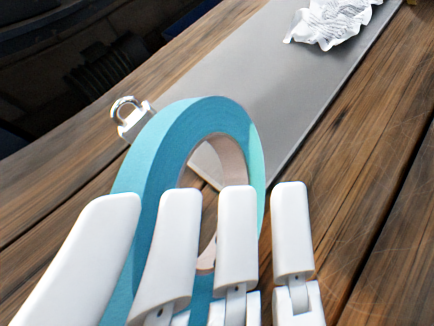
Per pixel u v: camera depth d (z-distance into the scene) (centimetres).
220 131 24.8
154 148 19.4
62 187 39.3
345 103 36.7
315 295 10.8
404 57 39.8
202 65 51.3
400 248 23.8
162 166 19.5
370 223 25.8
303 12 52.1
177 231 10.6
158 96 48.7
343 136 33.2
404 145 30.4
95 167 40.2
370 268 23.2
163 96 47.6
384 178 28.4
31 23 131.8
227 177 27.6
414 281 21.8
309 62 43.9
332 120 35.3
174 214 10.9
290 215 12.3
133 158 19.4
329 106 37.0
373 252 24.1
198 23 65.2
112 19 204.9
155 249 10.2
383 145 31.0
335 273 23.6
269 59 47.3
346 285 22.8
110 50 167.3
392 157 29.8
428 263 22.5
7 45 130.2
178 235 10.6
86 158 42.1
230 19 62.4
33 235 35.5
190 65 53.2
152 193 18.6
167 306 9.7
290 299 10.4
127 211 10.6
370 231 25.3
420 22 44.4
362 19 47.9
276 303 10.5
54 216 36.4
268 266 25.2
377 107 34.9
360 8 49.5
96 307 9.4
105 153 41.7
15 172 44.5
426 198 26.1
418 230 24.4
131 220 10.6
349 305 21.8
